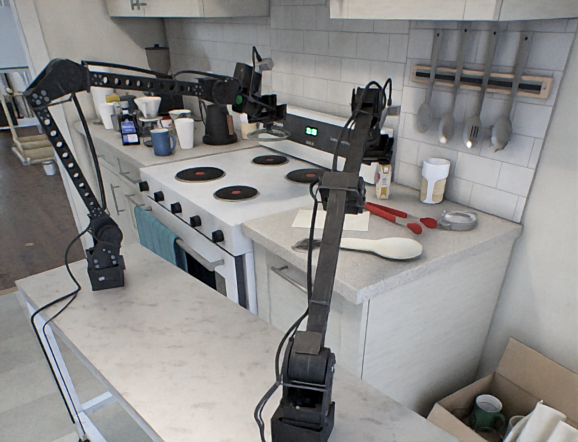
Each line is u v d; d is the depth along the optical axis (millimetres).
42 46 2369
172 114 2265
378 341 1192
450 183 1459
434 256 1159
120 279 1357
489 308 1470
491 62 1203
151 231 1794
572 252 1236
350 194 903
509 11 905
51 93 1059
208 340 1144
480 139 1326
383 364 1260
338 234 858
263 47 1982
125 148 2106
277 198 1548
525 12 932
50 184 4680
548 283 1321
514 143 1251
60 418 1991
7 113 5604
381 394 976
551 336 1371
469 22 1236
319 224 1336
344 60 1638
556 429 1118
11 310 2716
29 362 2312
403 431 891
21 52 5575
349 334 1171
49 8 2328
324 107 1805
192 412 941
